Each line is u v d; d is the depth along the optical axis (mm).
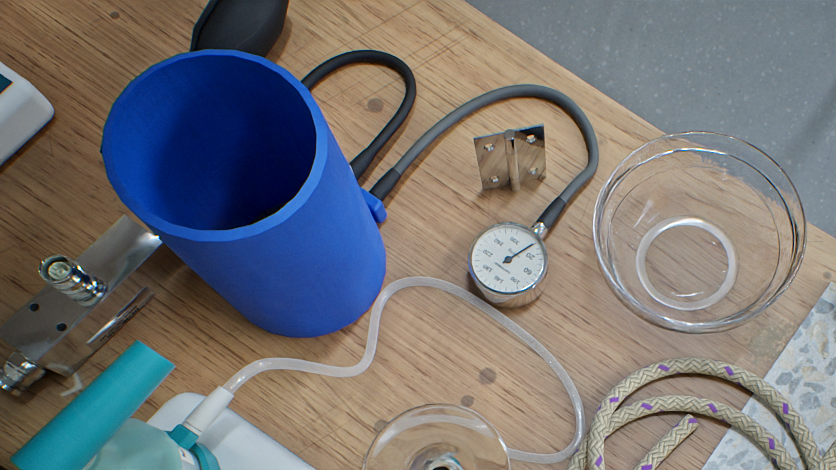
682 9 1695
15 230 564
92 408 345
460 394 540
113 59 598
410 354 547
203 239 414
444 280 561
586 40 1674
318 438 531
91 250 527
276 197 566
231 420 452
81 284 507
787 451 523
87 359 540
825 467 507
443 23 613
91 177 575
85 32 603
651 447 533
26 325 513
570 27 1681
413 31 611
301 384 540
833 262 569
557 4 1694
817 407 540
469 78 602
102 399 347
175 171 484
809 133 1627
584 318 556
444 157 586
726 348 551
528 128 524
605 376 545
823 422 537
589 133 584
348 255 488
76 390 536
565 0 1696
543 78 603
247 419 533
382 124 591
